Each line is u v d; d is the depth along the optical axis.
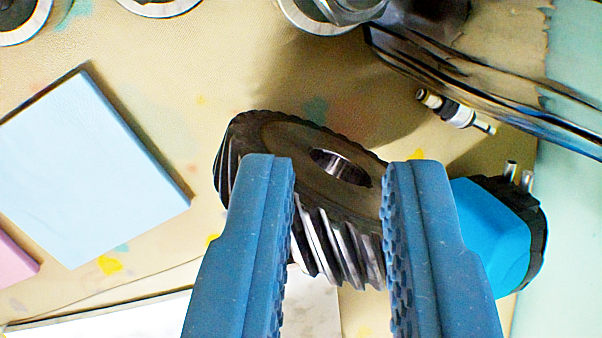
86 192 0.236
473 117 0.254
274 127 0.202
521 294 0.459
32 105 0.199
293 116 0.240
